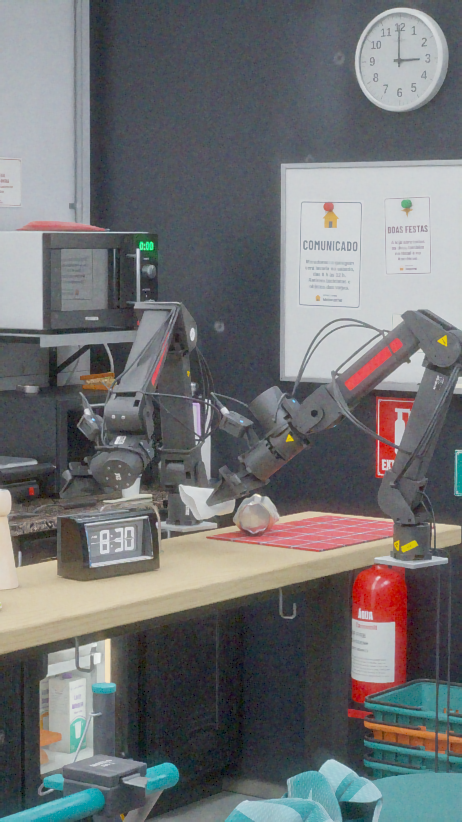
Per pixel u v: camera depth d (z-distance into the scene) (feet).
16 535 16.199
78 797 7.344
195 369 19.139
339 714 12.509
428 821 9.802
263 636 18.882
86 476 11.732
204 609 11.386
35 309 17.509
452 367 10.917
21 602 9.944
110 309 18.069
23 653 10.154
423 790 10.373
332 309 18.144
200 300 19.052
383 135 17.769
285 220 18.370
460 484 17.536
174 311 11.825
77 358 19.248
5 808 16.391
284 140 18.381
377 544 11.883
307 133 18.231
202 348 19.075
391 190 17.705
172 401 12.217
